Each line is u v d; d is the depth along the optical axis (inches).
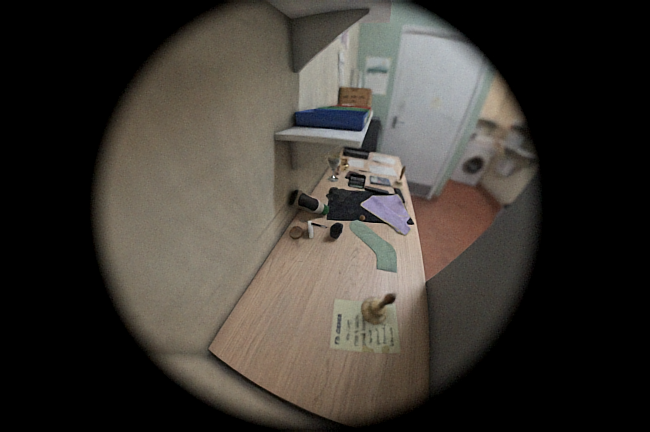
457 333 8.99
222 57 7.69
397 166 46.05
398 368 10.45
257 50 10.00
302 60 14.57
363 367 10.89
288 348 12.39
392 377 9.91
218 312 12.99
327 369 10.93
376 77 52.32
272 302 16.09
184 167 8.03
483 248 9.50
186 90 6.59
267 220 19.34
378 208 29.02
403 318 14.18
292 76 15.91
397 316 14.43
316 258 20.95
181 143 7.43
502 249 7.61
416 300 15.58
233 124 10.74
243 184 13.74
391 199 31.36
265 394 9.65
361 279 18.33
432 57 40.54
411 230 24.64
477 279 9.19
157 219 6.99
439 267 46.66
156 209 6.86
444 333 10.43
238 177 12.91
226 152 10.93
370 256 21.00
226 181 11.70
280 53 12.60
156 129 5.87
